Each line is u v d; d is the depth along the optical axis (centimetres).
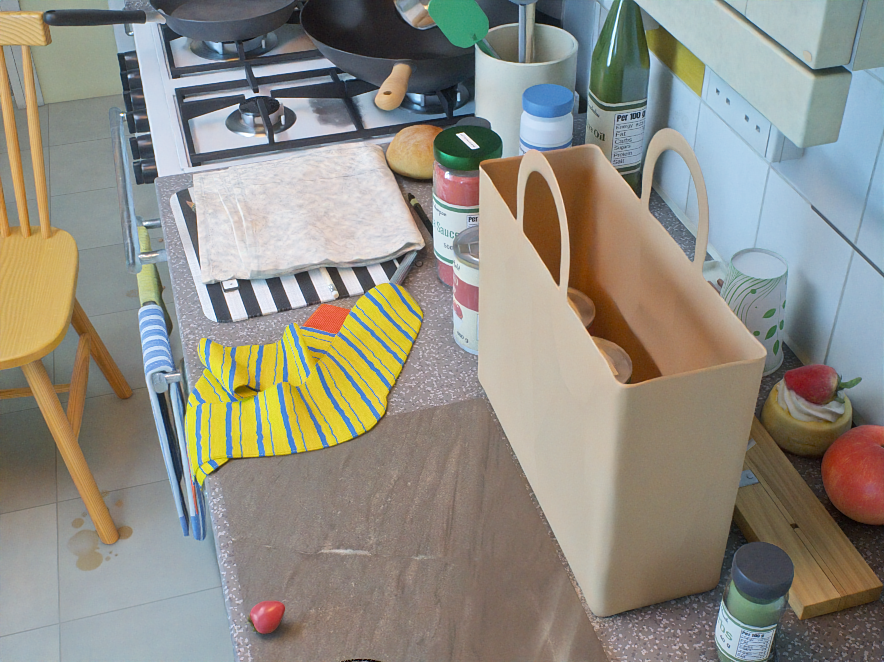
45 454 233.2
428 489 98.2
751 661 81.5
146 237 200.5
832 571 88.5
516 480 98.9
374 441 103.1
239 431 104.1
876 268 97.7
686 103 126.9
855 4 45.7
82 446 235.0
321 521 95.4
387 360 112.4
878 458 90.5
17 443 235.9
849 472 91.3
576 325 79.1
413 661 84.2
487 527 94.7
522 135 127.6
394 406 107.4
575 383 81.6
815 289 107.9
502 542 93.3
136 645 195.2
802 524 92.5
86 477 205.8
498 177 97.4
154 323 179.0
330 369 110.2
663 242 87.9
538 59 142.7
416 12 130.9
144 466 230.0
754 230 117.3
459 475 99.5
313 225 128.0
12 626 198.8
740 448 79.7
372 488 98.4
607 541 82.0
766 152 105.7
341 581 90.3
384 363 112.0
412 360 112.8
